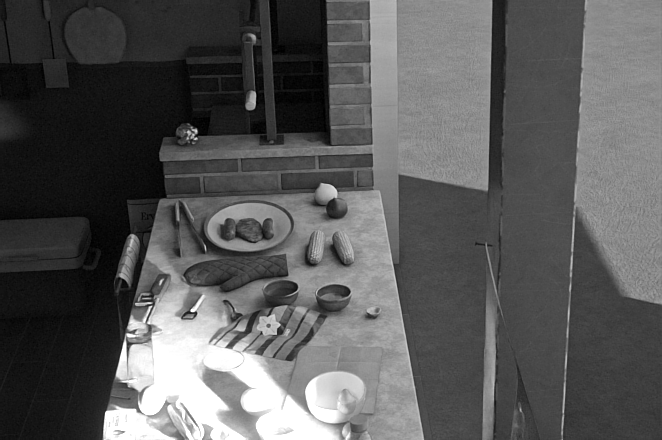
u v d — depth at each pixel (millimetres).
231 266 3284
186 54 4850
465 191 6199
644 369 4607
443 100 7561
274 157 3807
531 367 1586
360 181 3886
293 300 3139
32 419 4195
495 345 1568
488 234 1588
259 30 3687
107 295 5053
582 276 5328
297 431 2557
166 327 3038
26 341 4687
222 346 2953
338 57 3705
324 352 2934
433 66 8237
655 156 6732
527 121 1441
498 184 1485
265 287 3161
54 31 4727
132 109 4906
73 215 5052
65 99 4845
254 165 3805
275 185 3843
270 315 3028
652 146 6880
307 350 2941
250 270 3275
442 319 4935
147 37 4796
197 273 3251
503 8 1391
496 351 1568
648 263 5465
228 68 4740
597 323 4934
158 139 4976
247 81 3611
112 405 2706
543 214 1496
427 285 5213
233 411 2695
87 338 4720
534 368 1587
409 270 5344
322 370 2857
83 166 4972
